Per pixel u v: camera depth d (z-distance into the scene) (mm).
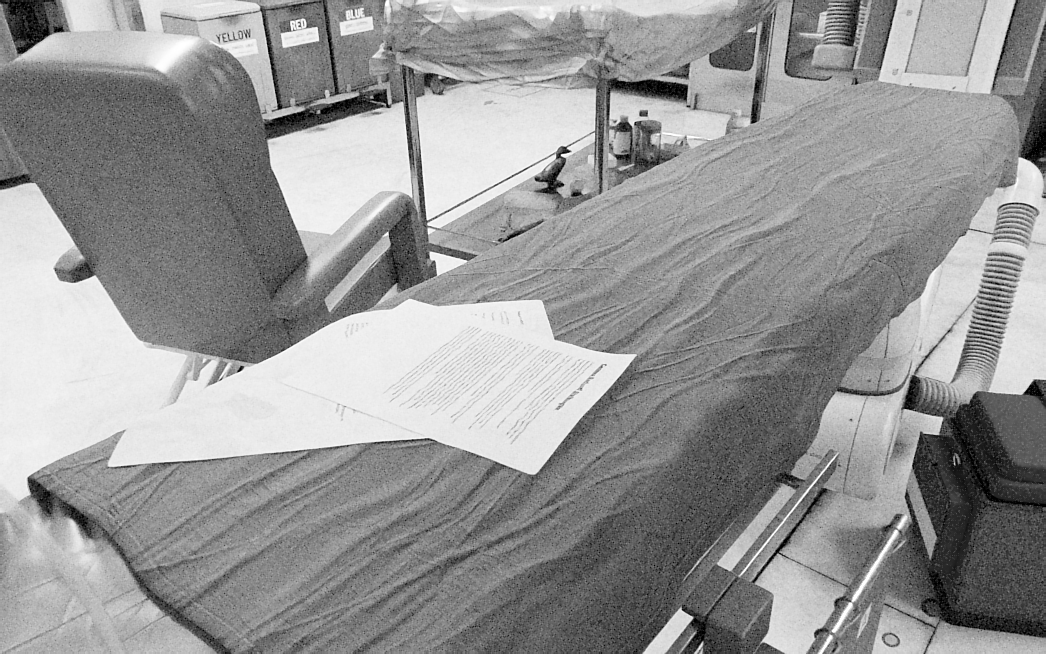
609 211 1245
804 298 981
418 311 978
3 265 3298
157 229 1715
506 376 852
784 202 1255
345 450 753
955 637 1657
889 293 1065
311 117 5089
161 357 2659
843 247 1107
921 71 2275
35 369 2615
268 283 1733
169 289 1858
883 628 1677
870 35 2343
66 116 1588
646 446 746
